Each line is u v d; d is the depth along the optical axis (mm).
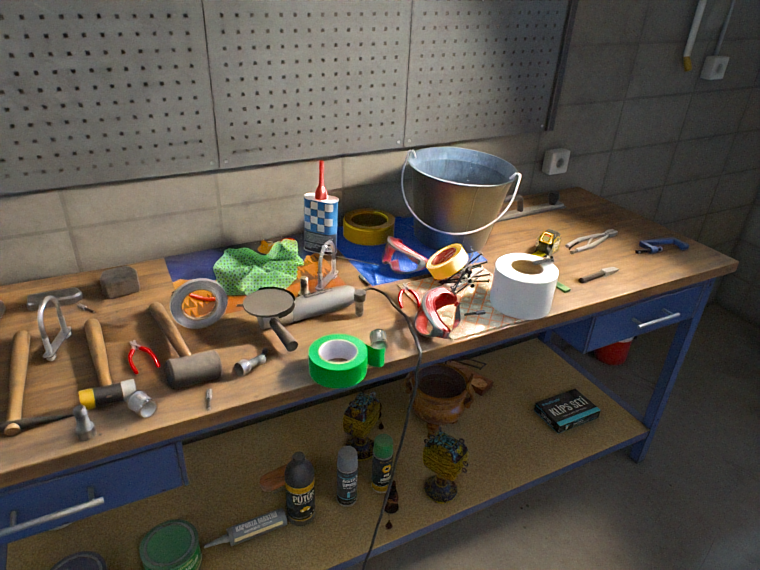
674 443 2251
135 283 1425
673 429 2319
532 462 1909
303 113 1590
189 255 1621
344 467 1648
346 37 1542
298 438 1966
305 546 1611
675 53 2154
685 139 2421
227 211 1648
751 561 1816
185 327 1318
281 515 1642
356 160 1758
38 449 988
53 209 1436
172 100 1421
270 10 1424
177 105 1432
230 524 1664
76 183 1413
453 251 1540
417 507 1738
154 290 1453
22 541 1595
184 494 1750
